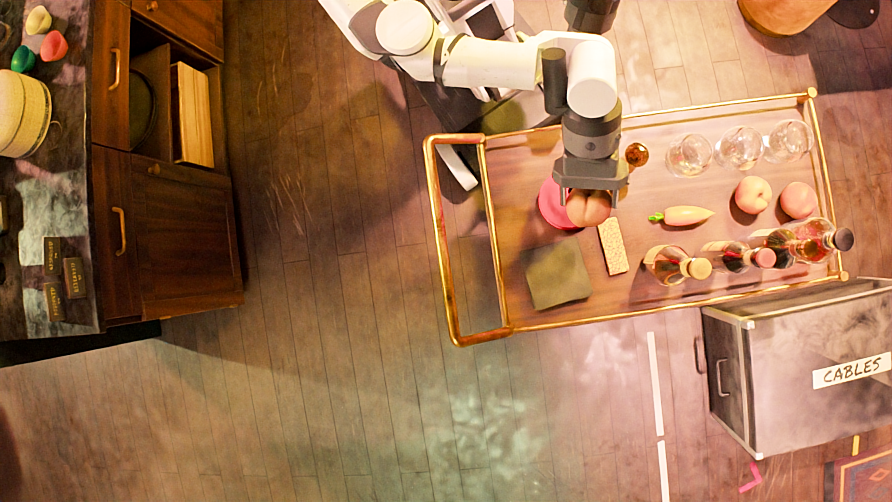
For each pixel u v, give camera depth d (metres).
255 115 2.148
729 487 1.805
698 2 1.897
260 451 2.089
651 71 1.917
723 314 1.613
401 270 2.028
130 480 2.190
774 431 1.372
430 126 2.034
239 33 2.180
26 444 2.311
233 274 1.972
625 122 1.148
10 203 1.294
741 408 1.498
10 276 1.284
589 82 0.661
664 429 1.857
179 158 2.064
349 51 2.097
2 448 2.347
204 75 2.046
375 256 2.045
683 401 1.851
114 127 1.396
